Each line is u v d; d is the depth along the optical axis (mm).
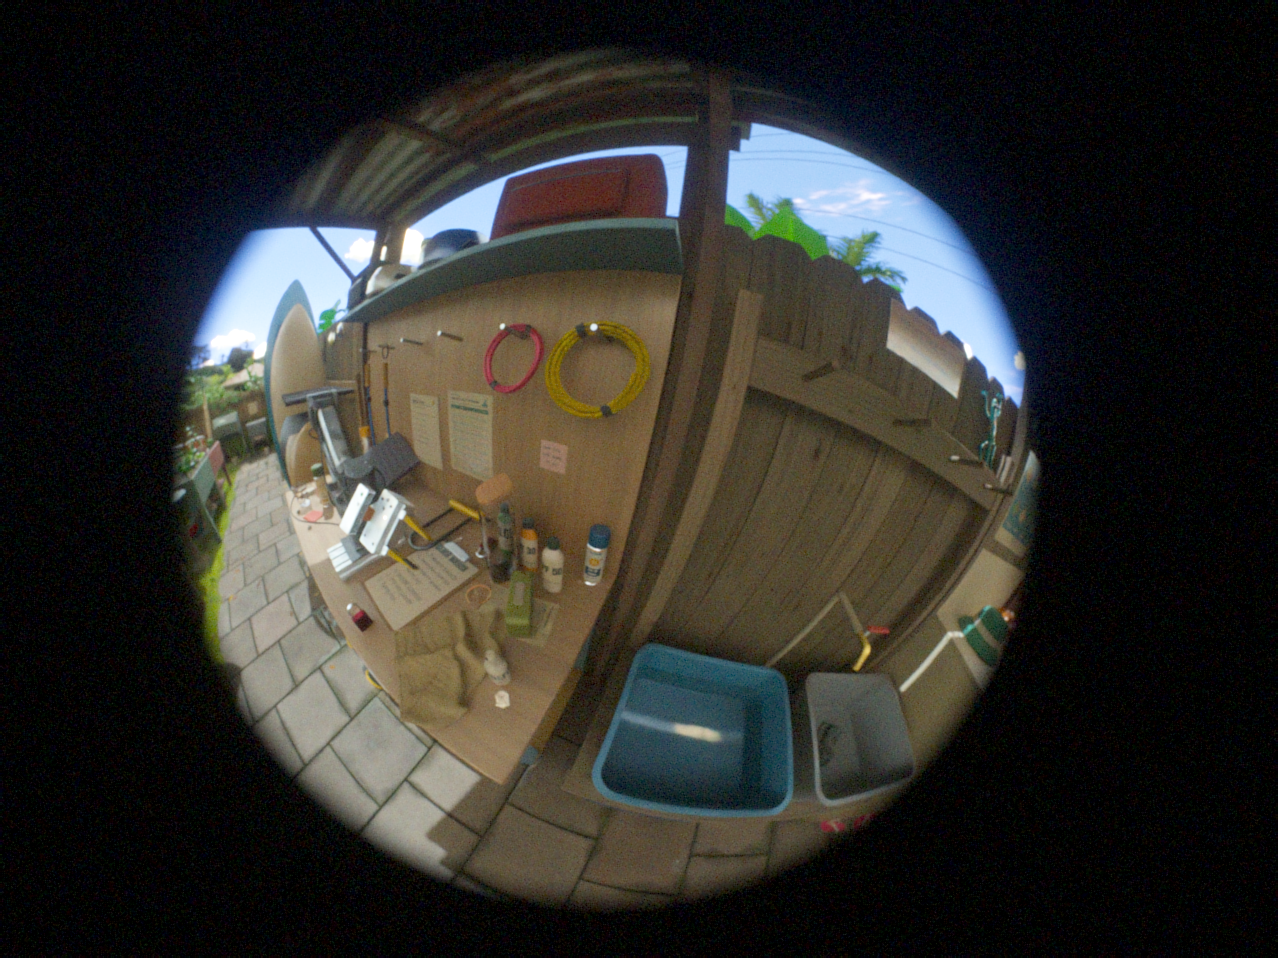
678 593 681
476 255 326
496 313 518
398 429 853
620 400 435
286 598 651
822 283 284
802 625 569
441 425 728
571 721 794
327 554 427
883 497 372
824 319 316
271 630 424
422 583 488
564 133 302
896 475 342
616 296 423
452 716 246
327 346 1116
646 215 243
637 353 410
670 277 374
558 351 452
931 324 176
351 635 289
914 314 193
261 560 688
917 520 332
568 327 480
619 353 468
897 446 284
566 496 641
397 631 350
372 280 399
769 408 434
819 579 505
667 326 417
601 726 486
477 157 316
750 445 476
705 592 647
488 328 541
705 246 306
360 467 309
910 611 383
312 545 421
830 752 259
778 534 514
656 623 761
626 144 270
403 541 582
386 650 305
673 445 474
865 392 289
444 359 628
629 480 564
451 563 577
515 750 230
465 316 549
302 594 757
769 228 801
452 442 730
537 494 674
